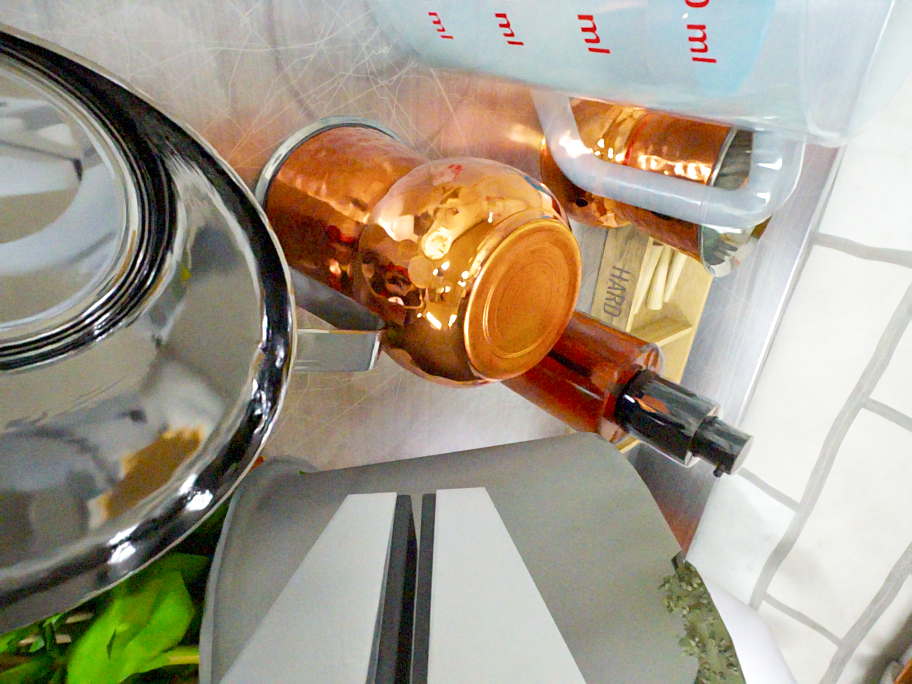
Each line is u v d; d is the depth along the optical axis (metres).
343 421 0.256
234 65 0.166
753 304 0.423
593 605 0.104
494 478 0.128
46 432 0.121
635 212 0.237
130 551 0.092
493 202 0.133
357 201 0.162
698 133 0.205
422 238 0.131
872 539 0.414
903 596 0.407
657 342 0.398
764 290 0.414
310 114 0.188
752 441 0.158
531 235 0.135
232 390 0.108
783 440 0.447
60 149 0.145
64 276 0.157
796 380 0.426
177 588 0.098
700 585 0.103
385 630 0.054
